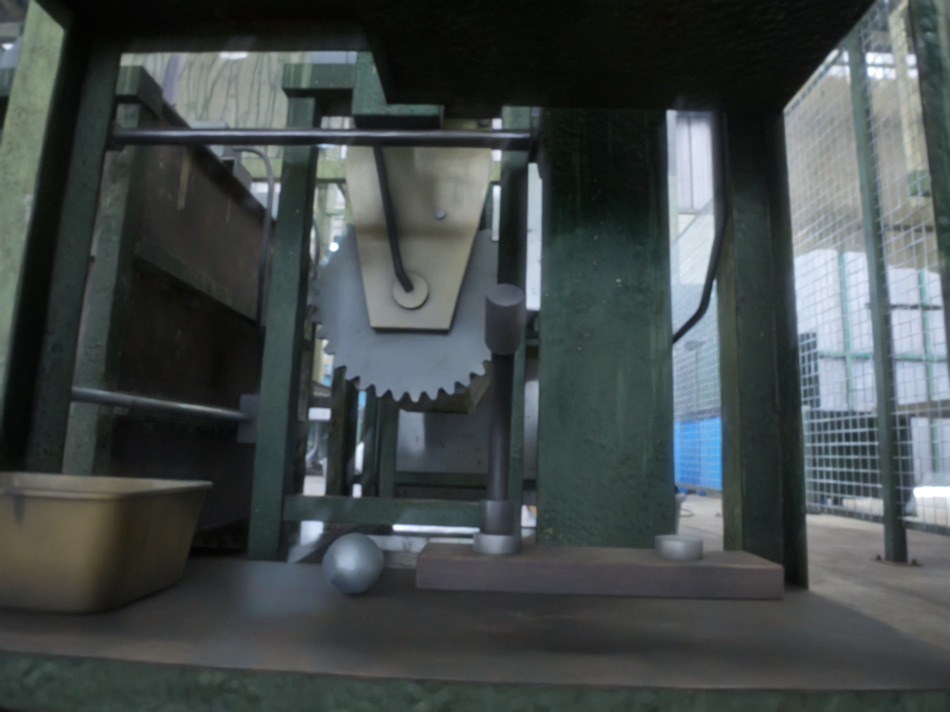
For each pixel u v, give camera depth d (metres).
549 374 0.744
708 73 0.553
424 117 0.915
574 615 0.444
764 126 0.666
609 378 0.742
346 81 1.011
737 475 0.657
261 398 0.955
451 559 0.511
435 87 0.592
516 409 0.944
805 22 0.479
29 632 0.349
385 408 2.072
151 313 1.171
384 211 1.140
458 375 1.155
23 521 0.384
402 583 0.533
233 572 0.548
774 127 0.642
